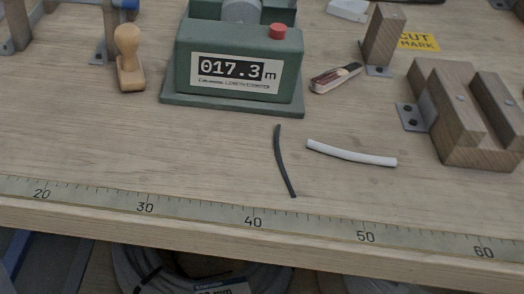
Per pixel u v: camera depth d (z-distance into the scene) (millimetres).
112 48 569
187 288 971
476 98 492
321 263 398
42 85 540
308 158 460
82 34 632
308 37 643
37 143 465
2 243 1400
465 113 440
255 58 471
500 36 661
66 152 456
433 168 454
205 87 507
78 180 429
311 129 494
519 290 384
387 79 570
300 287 1104
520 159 438
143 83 526
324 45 628
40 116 497
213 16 576
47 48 602
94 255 1154
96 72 563
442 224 402
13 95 524
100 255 1154
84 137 474
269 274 1002
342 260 390
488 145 438
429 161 462
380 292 971
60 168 440
